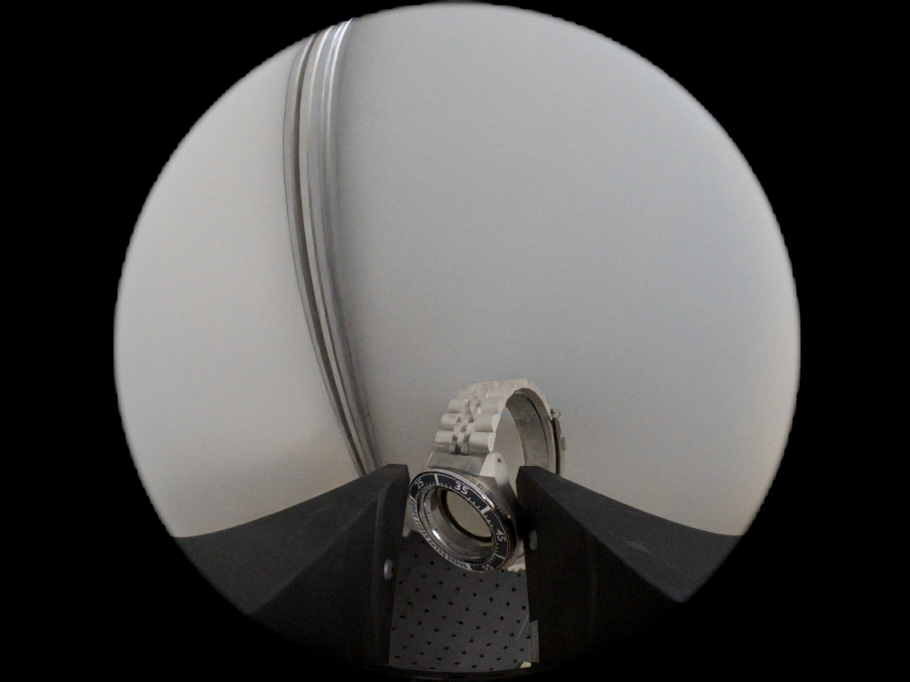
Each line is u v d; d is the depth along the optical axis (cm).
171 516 6.3
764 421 9.0
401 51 7.3
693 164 6.2
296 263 13.4
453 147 9.5
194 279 8.1
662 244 8.5
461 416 9.8
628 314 10.5
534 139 8.3
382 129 9.9
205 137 5.3
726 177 5.5
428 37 6.5
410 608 27.6
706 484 13.1
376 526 5.4
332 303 14.8
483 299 12.9
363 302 15.8
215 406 10.5
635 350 11.2
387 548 6.1
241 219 9.5
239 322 11.1
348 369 18.6
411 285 14.0
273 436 14.8
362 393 20.3
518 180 9.5
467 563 8.1
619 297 10.4
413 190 11.2
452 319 14.1
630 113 6.3
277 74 6.3
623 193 8.2
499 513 7.1
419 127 9.4
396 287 14.4
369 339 17.3
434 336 15.2
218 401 10.6
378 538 5.5
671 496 15.0
